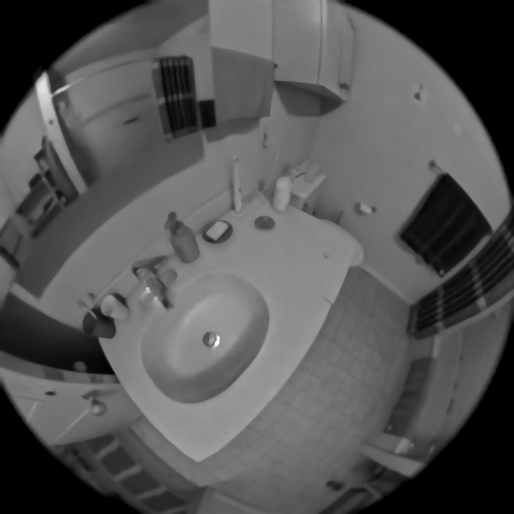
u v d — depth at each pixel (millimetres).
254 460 542
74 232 224
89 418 188
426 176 505
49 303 195
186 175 418
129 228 358
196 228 562
